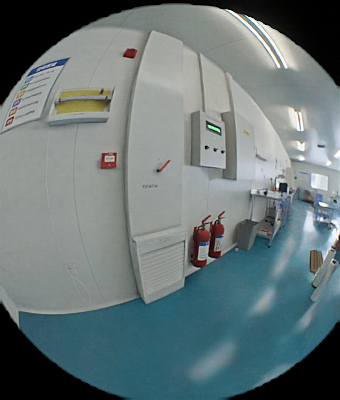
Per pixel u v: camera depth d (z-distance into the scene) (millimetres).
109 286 863
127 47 476
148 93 709
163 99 789
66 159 572
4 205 270
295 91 927
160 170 869
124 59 536
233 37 407
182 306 934
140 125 747
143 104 716
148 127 783
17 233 365
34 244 470
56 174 548
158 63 654
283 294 813
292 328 367
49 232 554
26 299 294
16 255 335
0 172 203
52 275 553
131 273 978
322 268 639
